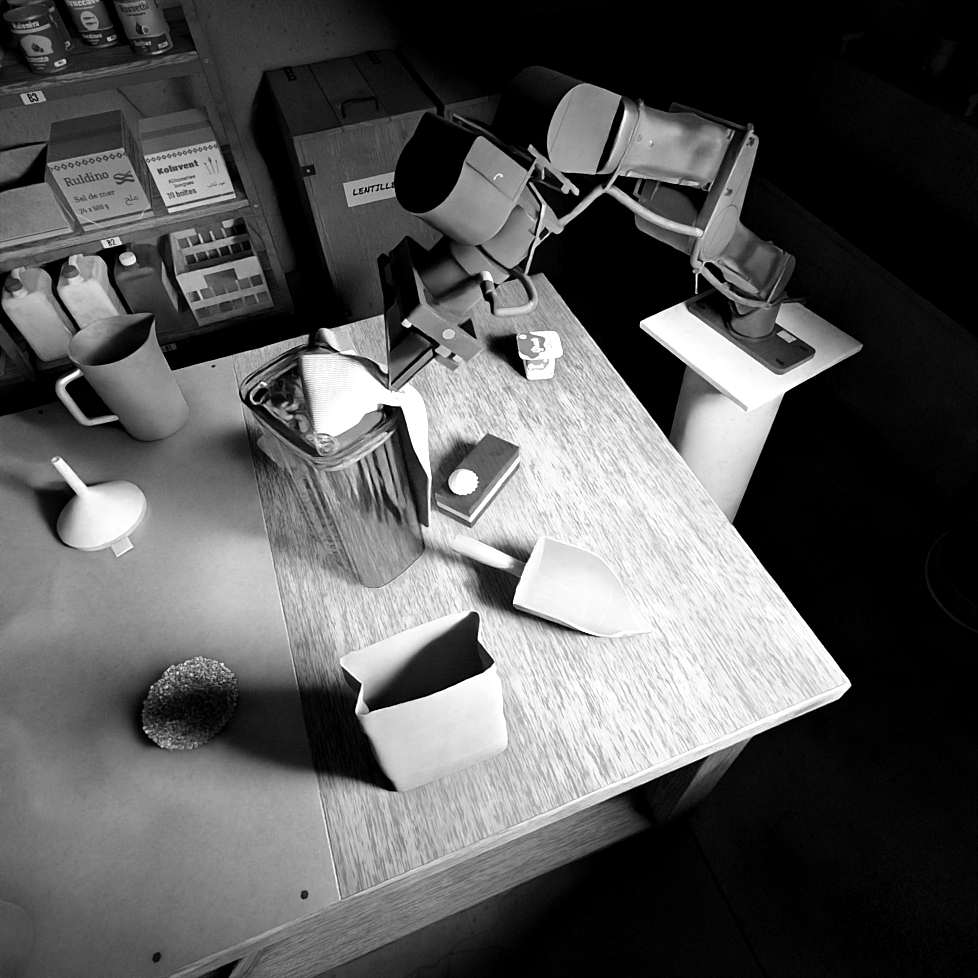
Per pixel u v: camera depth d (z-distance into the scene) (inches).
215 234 98.40
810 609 65.96
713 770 37.32
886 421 76.88
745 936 49.92
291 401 26.17
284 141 90.22
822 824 54.13
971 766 56.31
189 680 28.59
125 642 30.47
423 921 43.87
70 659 30.07
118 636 30.67
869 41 75.65
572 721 27.29
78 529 33.46
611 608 30.27
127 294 85.23
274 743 27.30
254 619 30.89
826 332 39.10
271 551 33.25
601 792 25.65
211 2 78.86
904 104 76.89
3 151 78.39
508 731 27.16
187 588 32.10
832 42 80.05
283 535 33.78
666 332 39.78
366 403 24.17
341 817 25.44
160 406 36.93
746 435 41.92
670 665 28.57
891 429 76.54
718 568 31.41
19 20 62.79
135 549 33.67
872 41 75.40
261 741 27.38
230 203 80.35
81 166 72.85
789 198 79.90
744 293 35.75
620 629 29.60
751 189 86.20
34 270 84.91
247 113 88.53
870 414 78.85
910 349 70.76
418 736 22.27
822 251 78.10
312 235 96.90
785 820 54.43
